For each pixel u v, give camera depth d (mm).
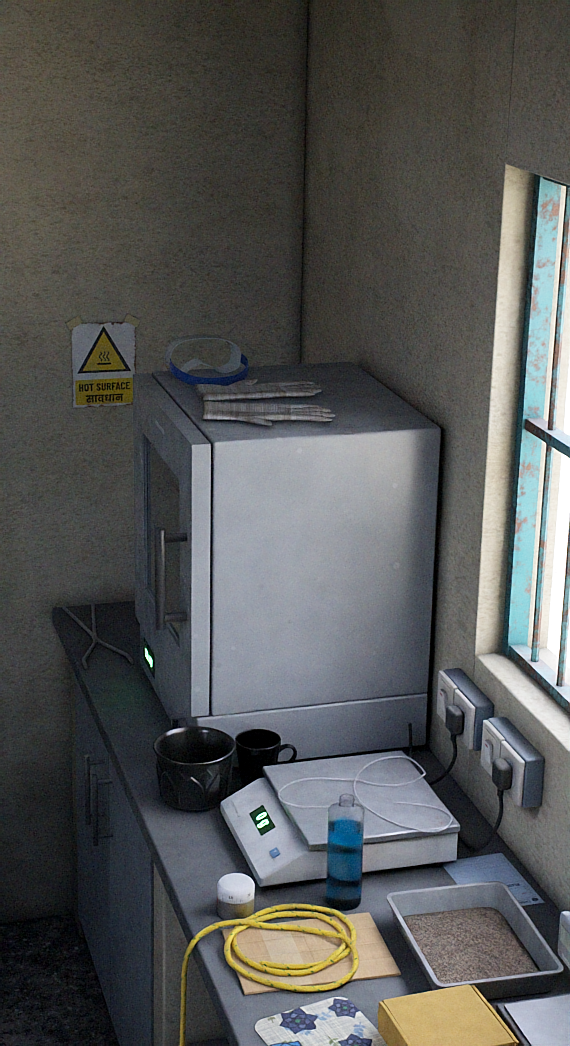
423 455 3276
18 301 3945
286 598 3291
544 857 3000
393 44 3417
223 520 3202
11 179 3855
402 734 3462
